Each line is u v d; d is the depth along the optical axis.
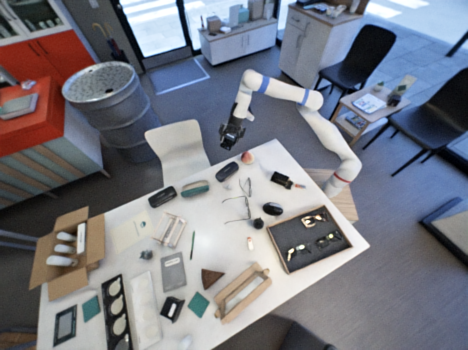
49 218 1.851
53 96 1.515
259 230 0.927
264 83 0.770
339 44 2.117
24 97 1.379
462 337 1.202
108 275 0.859
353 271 1.439
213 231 0.939
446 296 1.320
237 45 3.063
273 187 1.053
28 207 1.935
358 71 2.105
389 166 1.927
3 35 2.045
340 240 0.871
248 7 3.045
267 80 0.771
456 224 1.387
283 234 0.902
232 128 0.907
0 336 1.307
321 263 0.831
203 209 1.008
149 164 2.144
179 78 3.091
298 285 0.791
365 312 1.301
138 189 1.969
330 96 2.599
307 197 1.007
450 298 1.313
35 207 1.929
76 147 1.553
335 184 1.038
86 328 0.757
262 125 2.373
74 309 0.793
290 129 2.303
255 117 2.462
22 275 1.576
